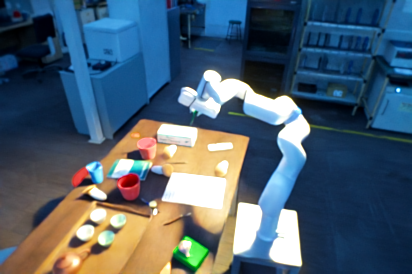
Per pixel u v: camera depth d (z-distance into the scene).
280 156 2.959
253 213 1.508
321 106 3.967
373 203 2.441
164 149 1.674
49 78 4.466
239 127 3.419
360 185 2.627
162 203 1.378
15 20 4.467
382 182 2.672
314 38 3.688
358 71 3.766
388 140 3.289
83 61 2.595
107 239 1.185
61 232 1.219
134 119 3.493
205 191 1.455
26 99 3.841
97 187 1.454
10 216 2.194
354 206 2.404
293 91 3.845
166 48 4.124
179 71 4.787
